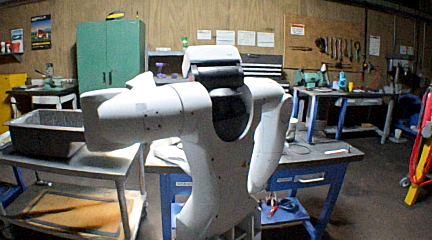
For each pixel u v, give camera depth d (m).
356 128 2.903
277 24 2.999
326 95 1.030
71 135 0.996
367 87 3.043
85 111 0.332
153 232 1.461
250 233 0.465
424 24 2.773
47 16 3.069
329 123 3.271
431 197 1.259
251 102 0.455
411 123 3.011
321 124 1.128
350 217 1.373
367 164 2.161
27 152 1.027
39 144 1.013
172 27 3.067
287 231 1.378
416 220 1.084
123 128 0.314
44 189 1.488
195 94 0.375
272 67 2.777
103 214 1.297
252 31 3.036
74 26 3.096
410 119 2.891
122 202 1.010
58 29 3.110
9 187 1.505
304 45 3.016
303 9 2.931
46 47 3.169
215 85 0.432
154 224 1.550
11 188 1.514
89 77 2.759
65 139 1.002
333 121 3.261
